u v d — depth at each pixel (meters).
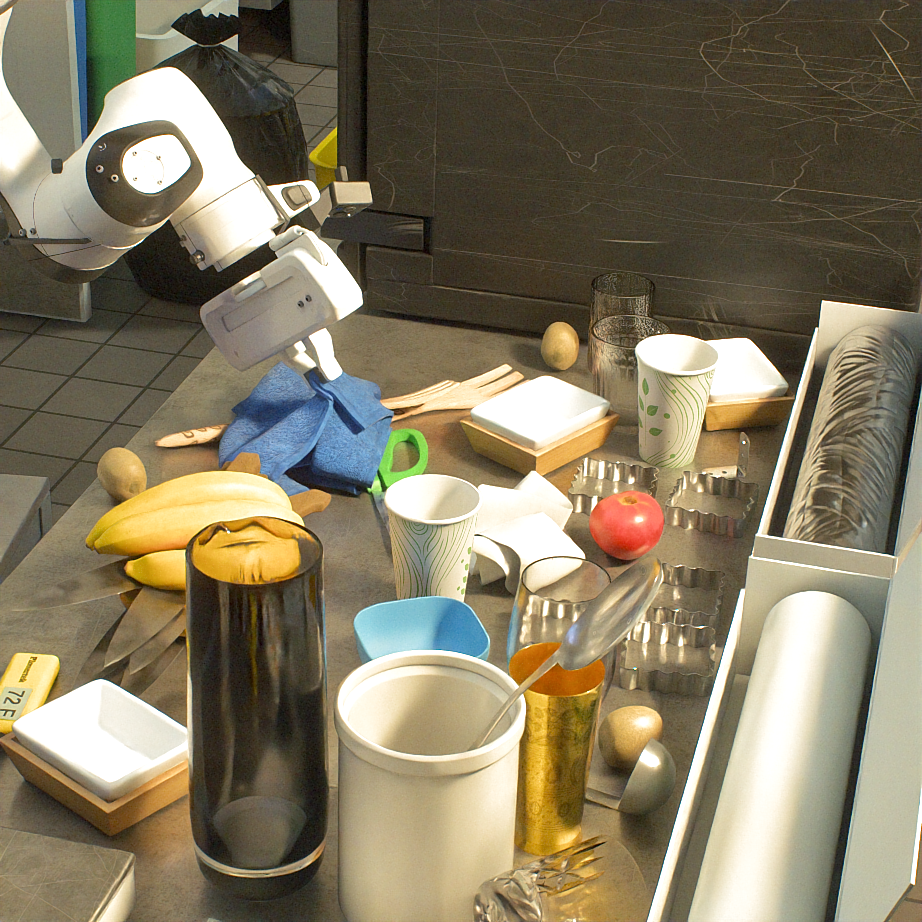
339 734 1.316
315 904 1.399
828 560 1.628
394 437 1.984
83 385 4.078
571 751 1.405
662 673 1.626
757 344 2.142
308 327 1.852
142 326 4.331
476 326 2.240
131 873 1.363
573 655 1.297
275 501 1.724
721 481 1.916
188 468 1.936
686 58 2.024
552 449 1.918
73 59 4.058
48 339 4.260
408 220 2.184
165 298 4.440
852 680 1.509
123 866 1.348
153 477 1.919
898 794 1.234
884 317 2.040
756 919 1.249
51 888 1.326
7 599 1.725
